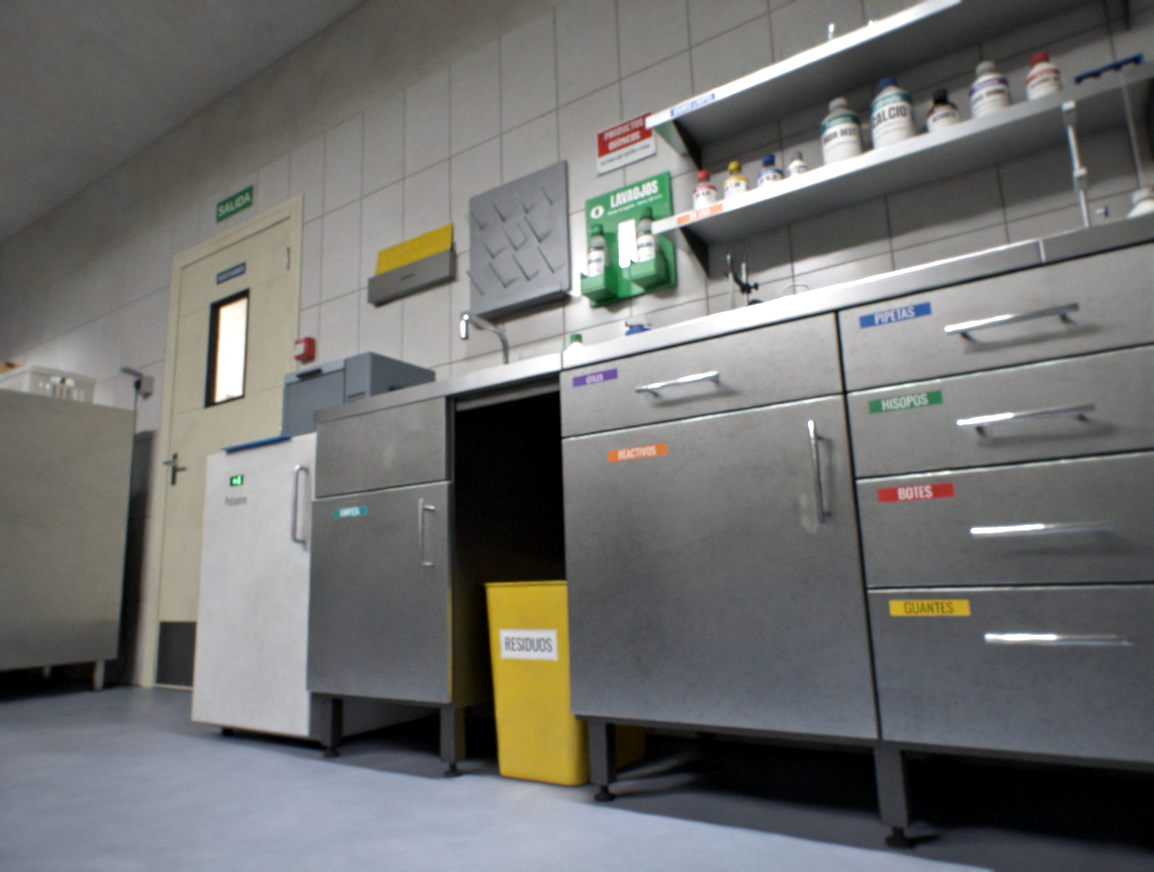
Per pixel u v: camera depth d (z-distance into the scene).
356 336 2.954
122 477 3.530
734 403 1.355
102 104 3.840
